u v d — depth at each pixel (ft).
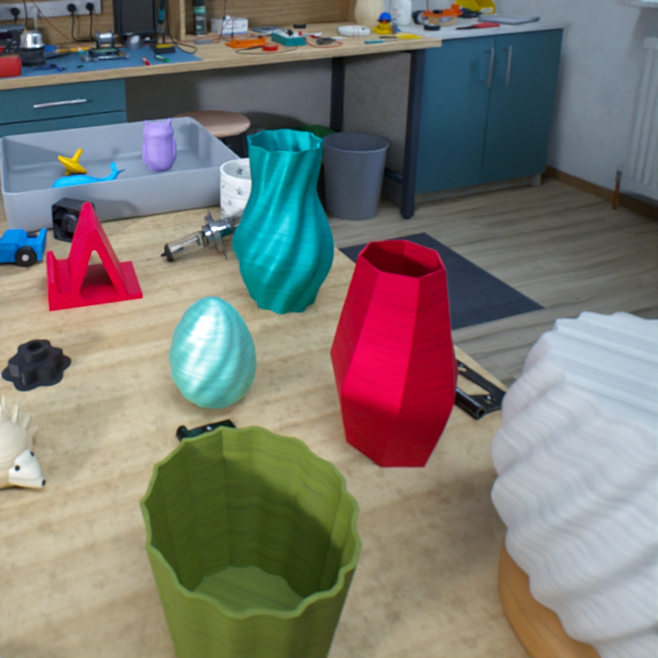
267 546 0.989
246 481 0.991
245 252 1.646
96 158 2.886
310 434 1.276
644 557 0.704
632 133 8.337
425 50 8.203
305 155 1.571
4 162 2.627
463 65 8.715
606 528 0.737
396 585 0.976
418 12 9.167
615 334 0.873
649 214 8.595
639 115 8.224
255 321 1.655
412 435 1.144
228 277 1.873
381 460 1.183
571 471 0.771
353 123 10.221
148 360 1.519
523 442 0.848
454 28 8.819
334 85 10.181
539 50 9.029
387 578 0.987
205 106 9.866
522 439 0.849
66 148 2.848
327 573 0.895
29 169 2.805
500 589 0.946
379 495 1.132
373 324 1.134
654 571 0.710
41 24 8.785
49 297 1.722
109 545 1.059
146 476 1.192
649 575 0.713
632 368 0.806
